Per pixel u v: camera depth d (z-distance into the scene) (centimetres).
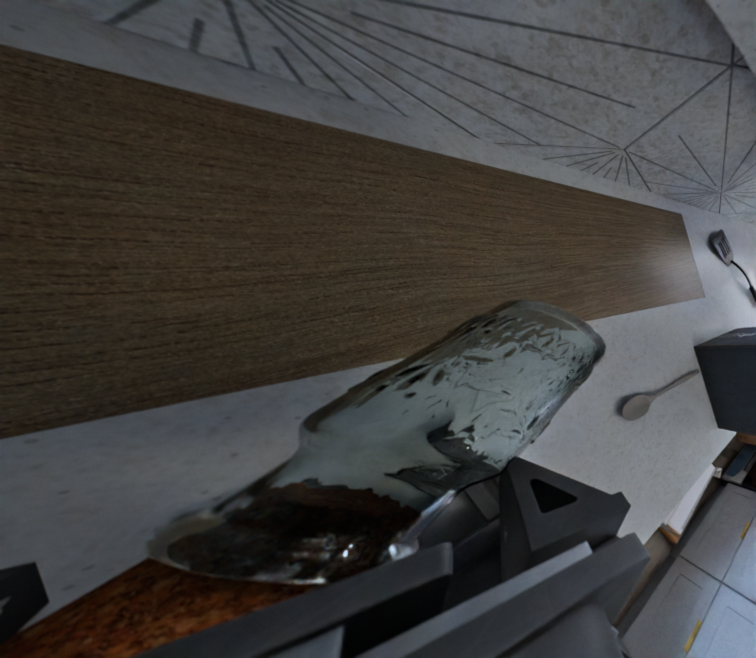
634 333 37.4
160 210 13.0
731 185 45.0
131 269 12.4
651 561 154.2
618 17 15.9
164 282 13.0
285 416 15.4
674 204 47.1
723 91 23.4
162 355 12.8
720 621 121.9
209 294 13.8
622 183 37.3
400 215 19.6
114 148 12.3
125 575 5.3
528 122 22.9
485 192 24.0
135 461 12.3
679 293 46.2
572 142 26.6
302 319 16.0
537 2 14.5
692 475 45.7
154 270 12.8
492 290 23.9
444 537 20.4
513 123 22.8
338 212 17.3
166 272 13.0
